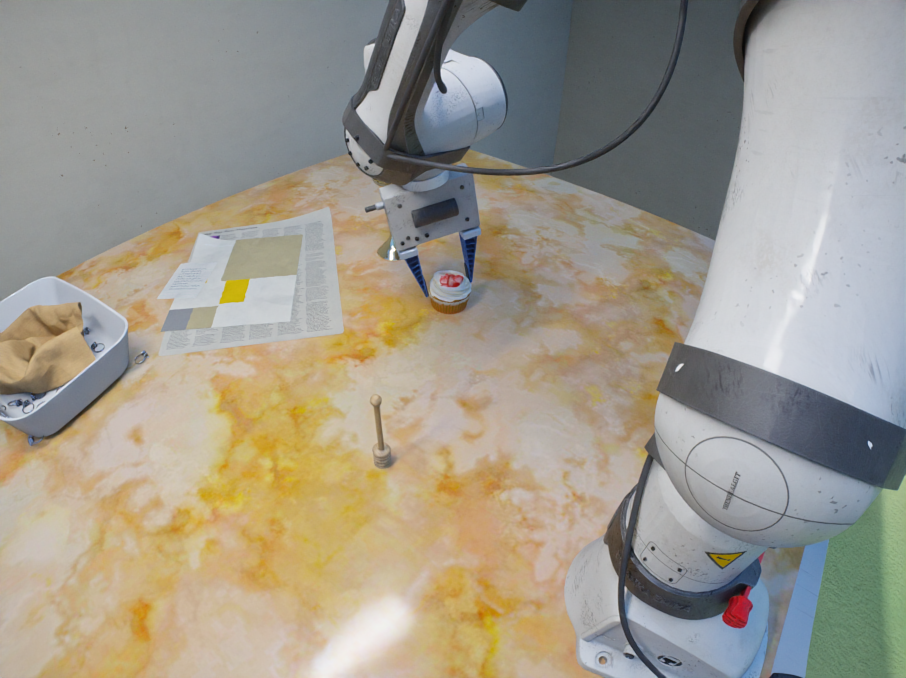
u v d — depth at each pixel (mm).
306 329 724
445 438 579
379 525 486
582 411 616
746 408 140
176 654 356
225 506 489
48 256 977
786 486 131
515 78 2108
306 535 471
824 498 126
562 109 2530
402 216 649
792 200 147
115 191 1056
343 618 406
